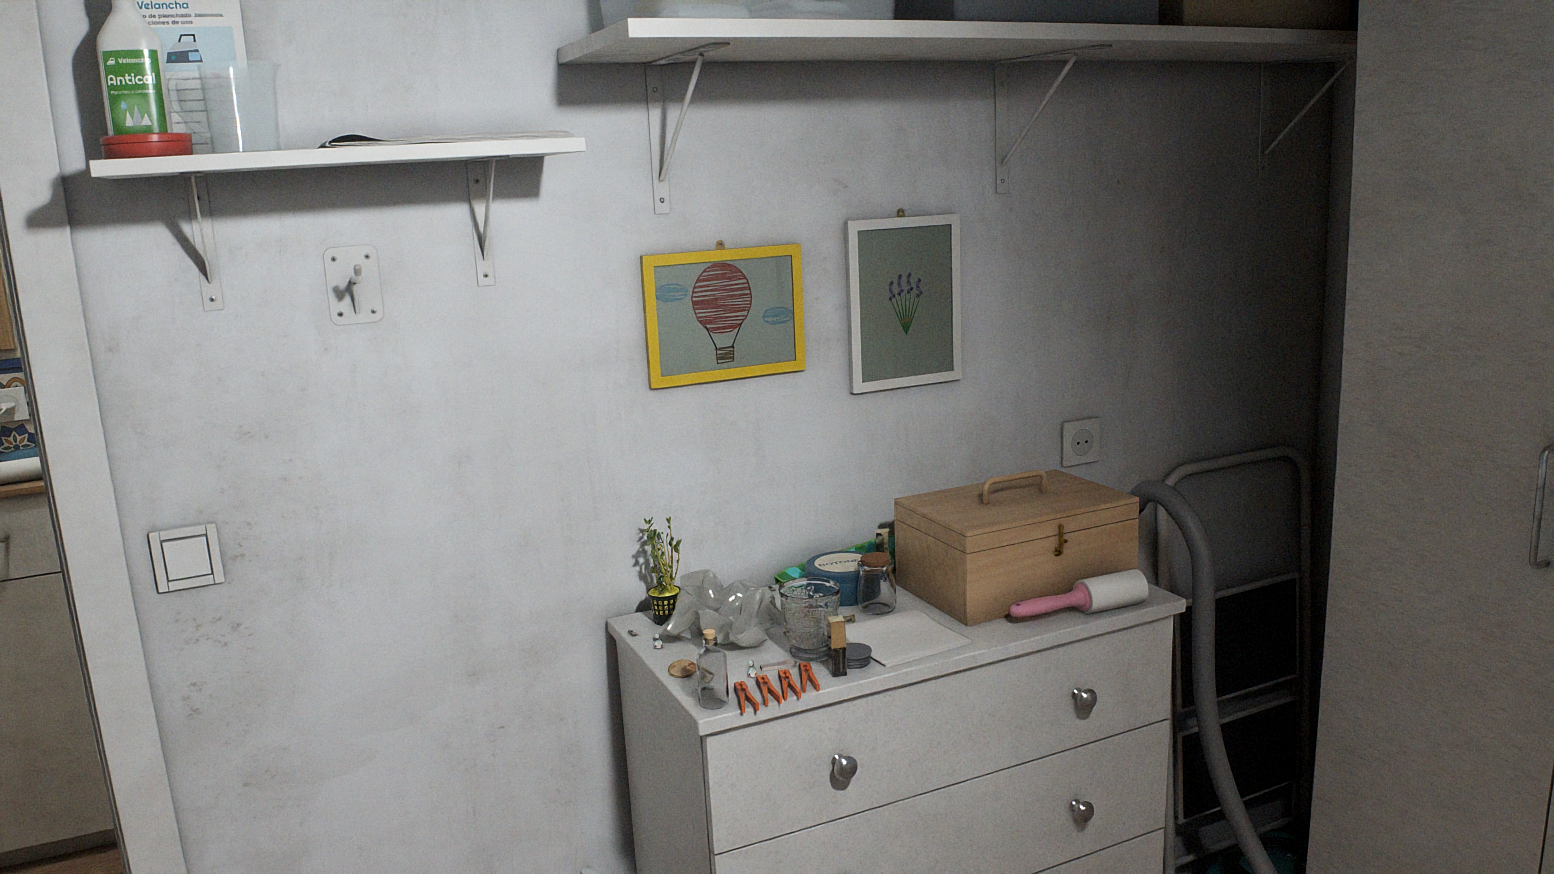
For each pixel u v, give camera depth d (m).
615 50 1.506
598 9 1.666
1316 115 2.283
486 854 1.833
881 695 1.602
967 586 1.720
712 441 1.866
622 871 1.941
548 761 1.848
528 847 1.861
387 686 1.718
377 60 1.555
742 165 1.801
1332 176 2.324
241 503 1.586
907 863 1.677
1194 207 2.193
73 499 1.487
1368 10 1.662
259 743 1.654
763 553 1.941
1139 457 2.248
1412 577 1.727
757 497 1.918
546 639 1.809
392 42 1.559
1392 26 1.631
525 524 1.762
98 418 1.483
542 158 1.672
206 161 1.299
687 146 1.759
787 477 1.934
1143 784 1.851
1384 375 1.727
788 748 1.555
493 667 1.781
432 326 1.651
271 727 1.657
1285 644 2.452
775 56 1.703
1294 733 2.494
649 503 1.840
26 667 2.691
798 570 1.951
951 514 1.787
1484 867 1.670
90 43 1.411
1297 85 2.248
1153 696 1.823
